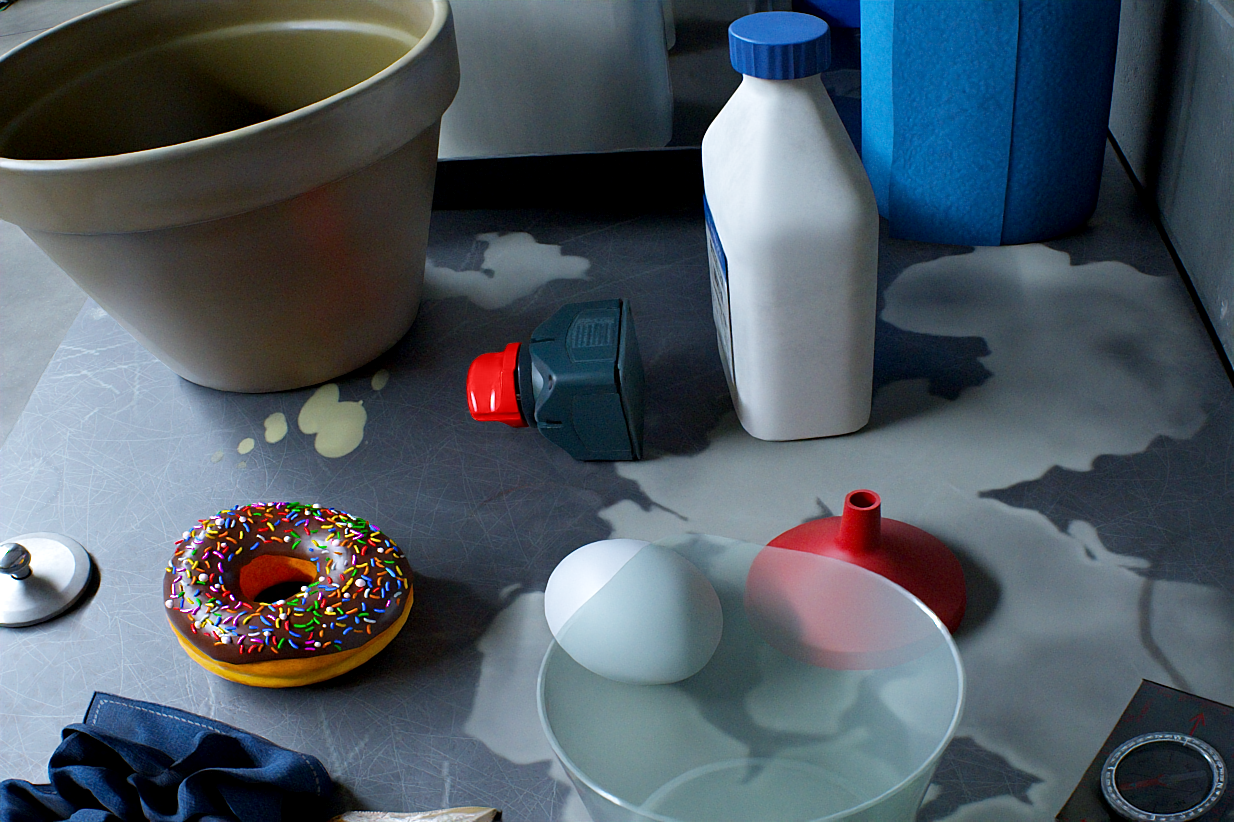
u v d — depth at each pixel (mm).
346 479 649
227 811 465
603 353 605
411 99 575
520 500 627
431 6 620
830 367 599
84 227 554
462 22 778
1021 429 634
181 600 537
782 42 500
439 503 630
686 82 943
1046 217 742
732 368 624
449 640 563
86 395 722
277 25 712
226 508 640
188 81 725
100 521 640
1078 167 722
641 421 650
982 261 746
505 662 551
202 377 695
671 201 822
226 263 593
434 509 628
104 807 490
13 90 652
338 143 555
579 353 607
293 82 732
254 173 542
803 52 503
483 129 843
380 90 554
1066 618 540
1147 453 613
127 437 689
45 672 563
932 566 539
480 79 812
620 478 633
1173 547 564
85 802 487
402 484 643
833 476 621
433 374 708
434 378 705
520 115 833
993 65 657
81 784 475
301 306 640
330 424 682
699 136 877
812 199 531
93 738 481
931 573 536
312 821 493
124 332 767
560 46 790
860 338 588
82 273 614
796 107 524
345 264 631
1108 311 701
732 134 545
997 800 473
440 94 599
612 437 624
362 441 670
